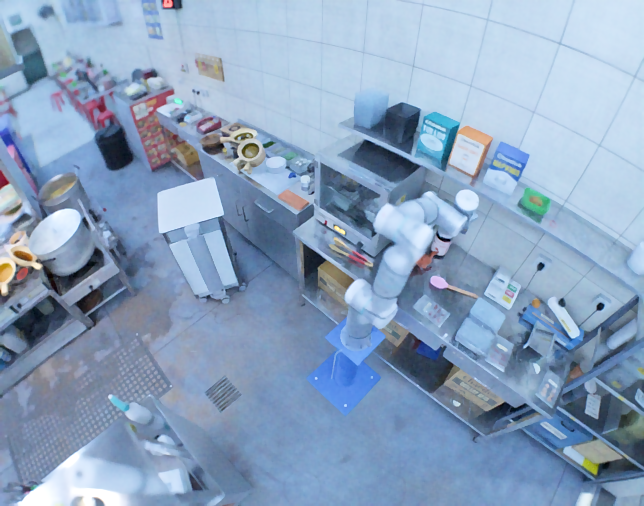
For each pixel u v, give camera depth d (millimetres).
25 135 5023
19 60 1168
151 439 799
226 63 2343
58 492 526
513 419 1686
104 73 4937
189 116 2817
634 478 1088
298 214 1925
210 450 1403
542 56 908
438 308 1486
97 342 2161
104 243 2074
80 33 5475
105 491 459
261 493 1546
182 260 1914
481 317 1444
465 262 1686
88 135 4660
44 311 2012
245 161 2124
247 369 2106
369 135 1479
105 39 4300
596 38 726
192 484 941
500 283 1489
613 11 632
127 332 2246
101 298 2257
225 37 2149
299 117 2128
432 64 1262
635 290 856
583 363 1353
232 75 2383
